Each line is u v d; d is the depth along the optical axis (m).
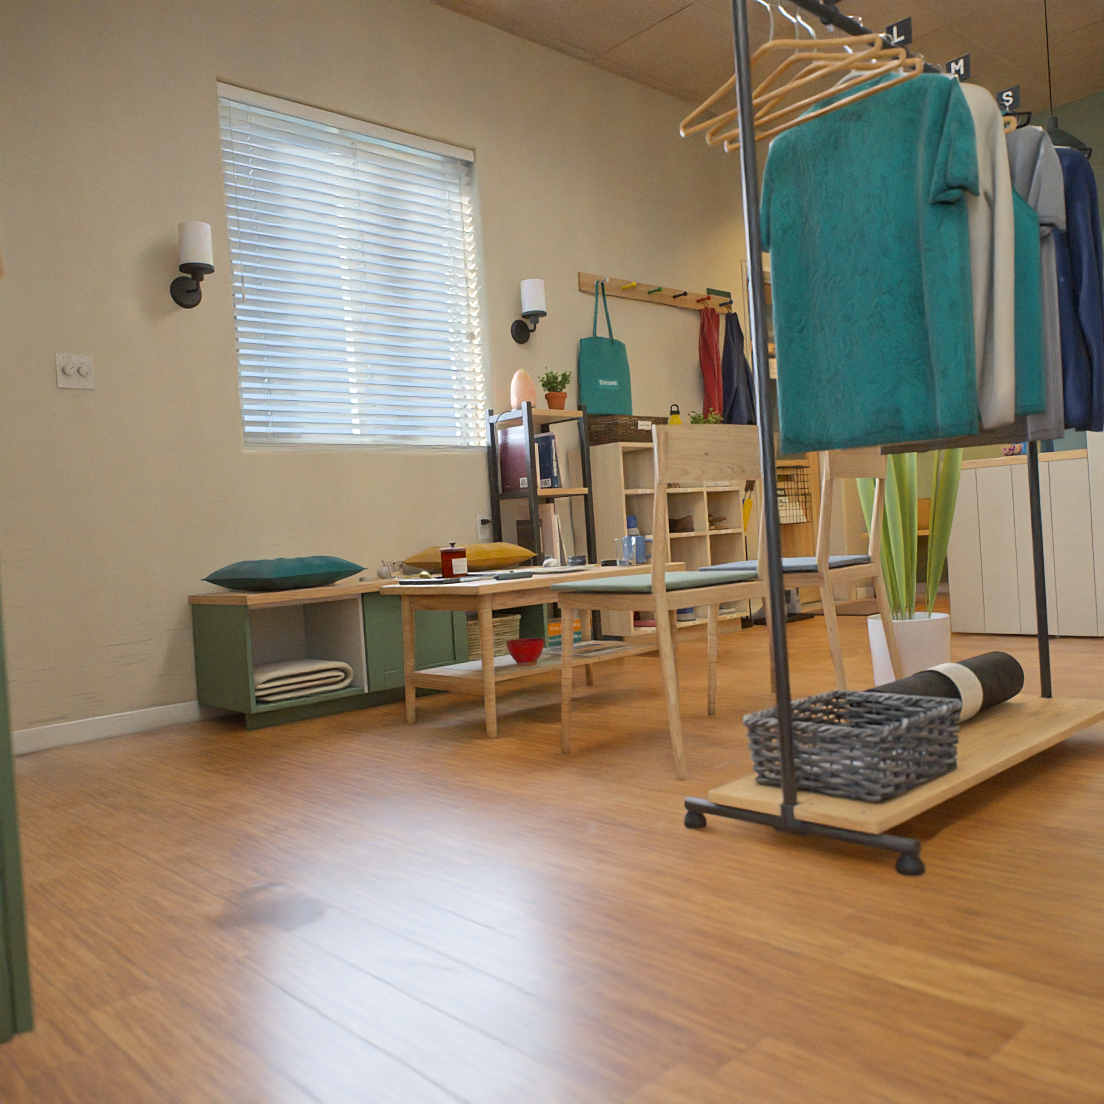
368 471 3.957
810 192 2.005
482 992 1.242
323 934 1.464
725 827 1.844
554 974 1.279
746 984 1.215
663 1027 1.125
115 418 3.294
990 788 1.980
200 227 3.351
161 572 3.381
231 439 3.569
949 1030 1.077
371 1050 1.118
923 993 1.163
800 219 2.037
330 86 3.896
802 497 6.355
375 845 1.880
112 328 3.297
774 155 2.064
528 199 4.597
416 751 2.700
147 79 3.404
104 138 3.300
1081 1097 0.941
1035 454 2.464
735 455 2.318
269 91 3.726
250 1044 1.151
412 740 2.854
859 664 3.707
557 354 4.691
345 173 4.026
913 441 1.984
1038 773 2.065
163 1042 1.169
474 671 3.003
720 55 4.918
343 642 3.515
